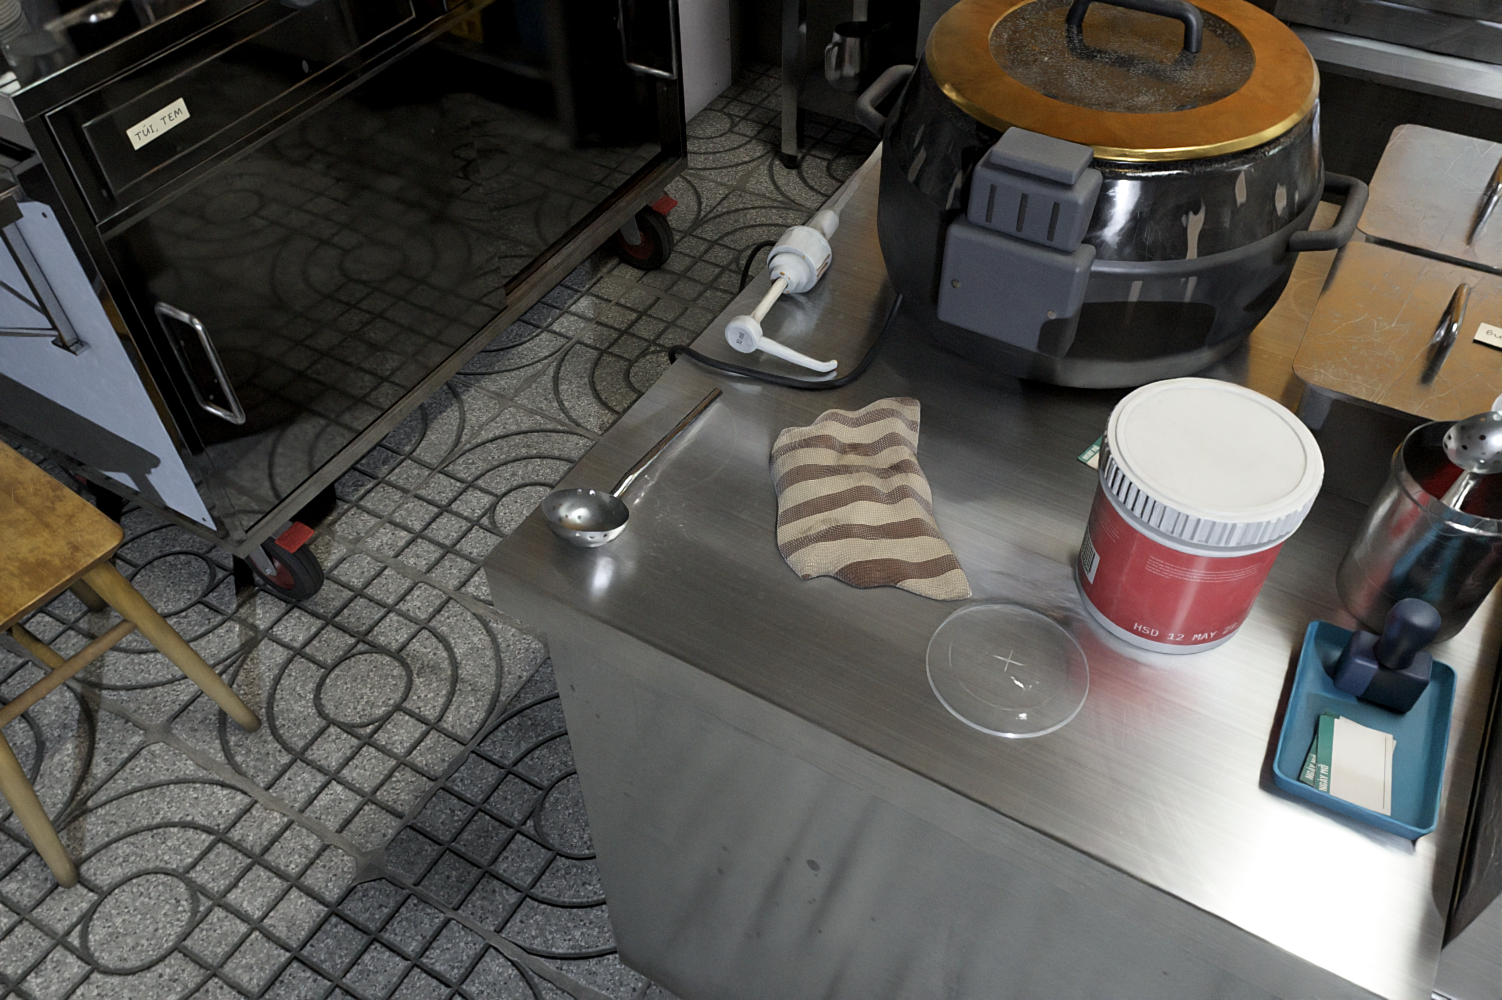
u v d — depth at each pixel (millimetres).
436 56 1648
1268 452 696
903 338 975
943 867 836
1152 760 708
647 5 2072
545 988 1463
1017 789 696
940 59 871
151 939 1512
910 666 755
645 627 778
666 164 2305
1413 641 682
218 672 1785
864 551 796
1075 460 878
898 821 827
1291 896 651
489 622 1842
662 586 801
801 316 995
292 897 1546
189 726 1722
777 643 768
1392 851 669
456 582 1897
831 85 2610
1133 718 728
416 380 1861
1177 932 672
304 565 1787
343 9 1472
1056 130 803
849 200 1111
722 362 942
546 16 1850
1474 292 842
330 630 1835
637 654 787
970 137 834
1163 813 685
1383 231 893
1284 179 826
